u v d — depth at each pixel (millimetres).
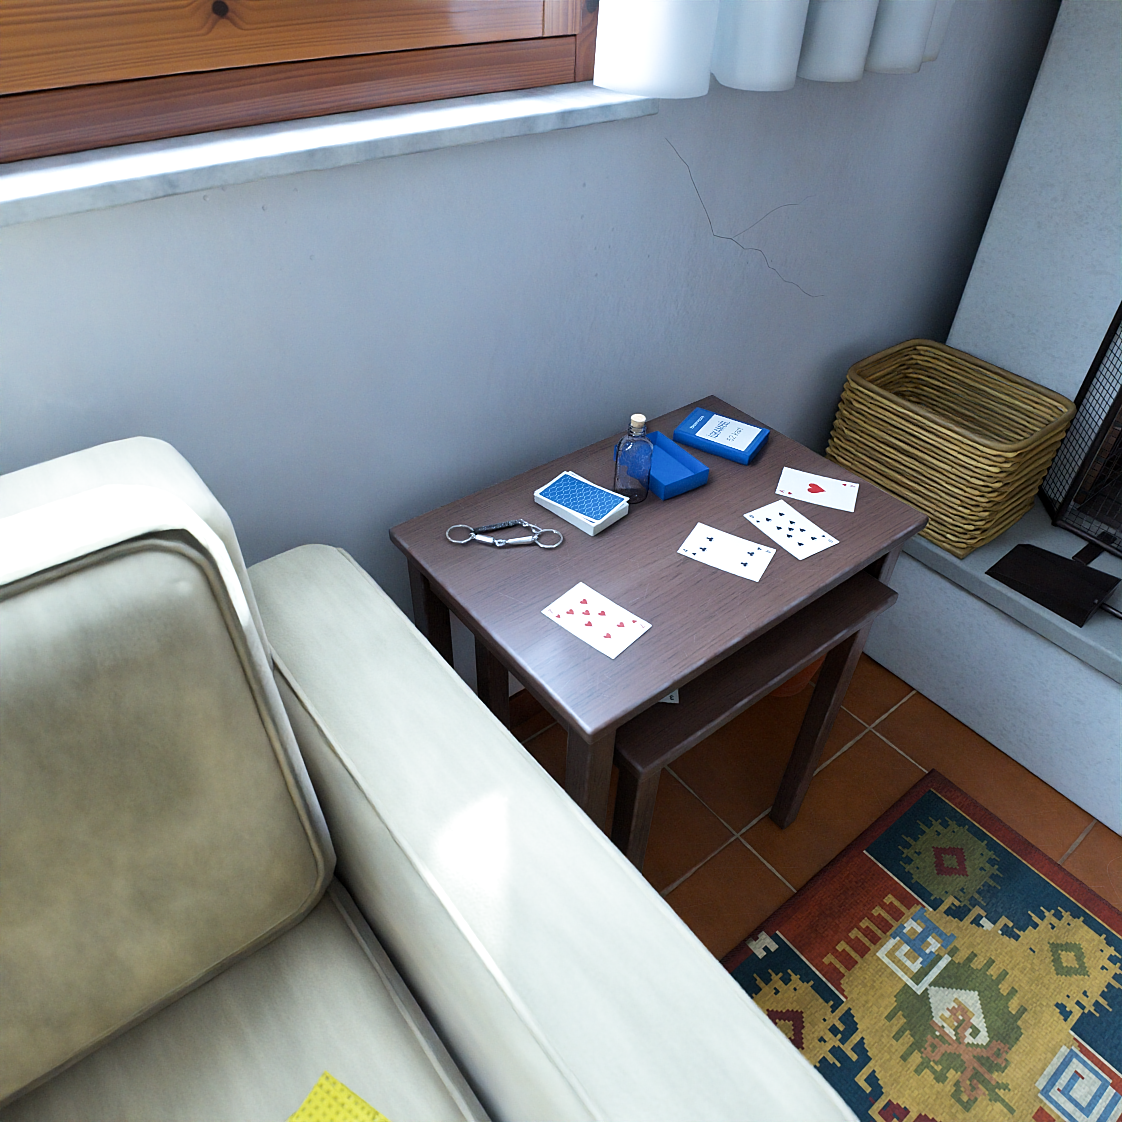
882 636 1446
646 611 784
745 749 1334
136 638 455
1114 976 1057
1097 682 1153
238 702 528
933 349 1383
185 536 492
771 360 1268
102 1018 543
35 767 435
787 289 1196
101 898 507
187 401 723
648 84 723
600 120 813
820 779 1292
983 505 1194
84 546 446
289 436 807
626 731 768
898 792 1277
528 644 747
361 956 659
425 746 598
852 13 771
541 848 538
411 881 546
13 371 622
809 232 1156
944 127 1227
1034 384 1272
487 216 815
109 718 454
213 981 619
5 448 647
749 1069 439
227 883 563
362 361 814
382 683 642
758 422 1057
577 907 508
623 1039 450
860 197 1188
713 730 785
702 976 481
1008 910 1126
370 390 838
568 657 736
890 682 1452
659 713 785
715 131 943
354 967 644
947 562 1256
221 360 723
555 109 776
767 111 977
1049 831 1228
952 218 1385
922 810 1247
